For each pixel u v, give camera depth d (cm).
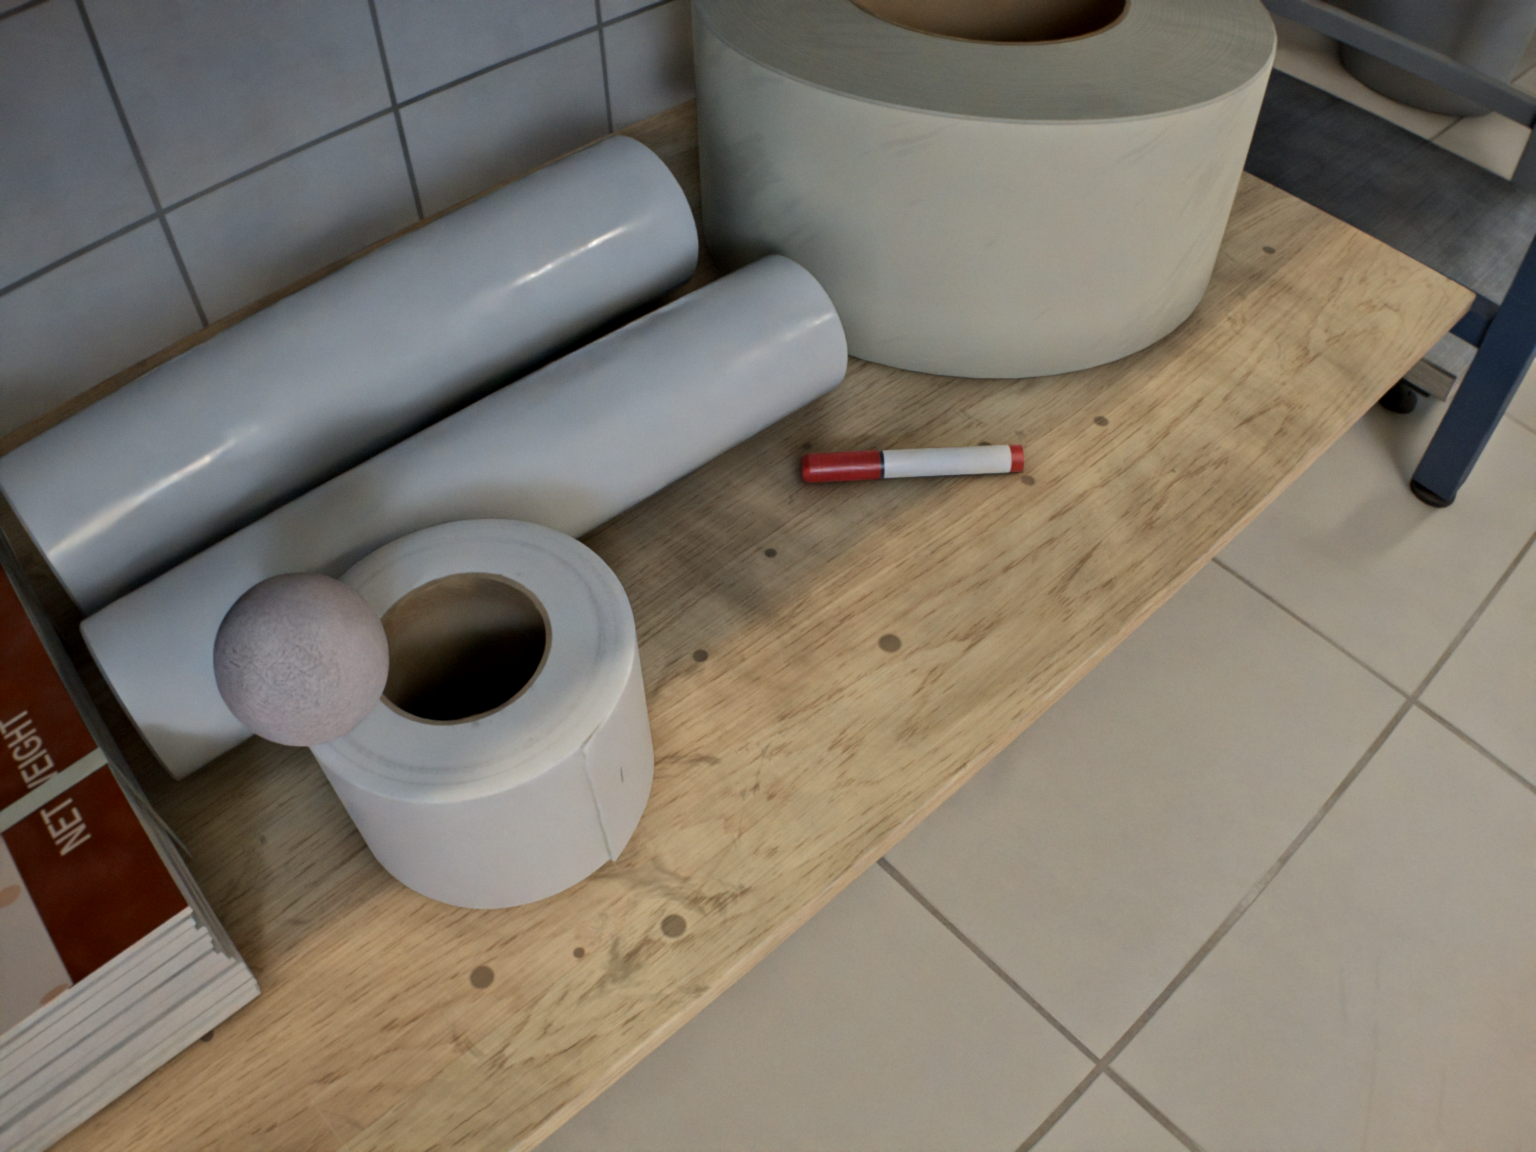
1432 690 85.6
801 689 61.6
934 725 60.1
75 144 70.8
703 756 59.2
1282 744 82.9
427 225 70.6
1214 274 84.7
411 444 60.7
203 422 60.5
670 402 64.4
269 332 63.5
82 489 57.4
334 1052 49.6
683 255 77.0
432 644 55.3
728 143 74.3
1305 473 100.5
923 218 68.1
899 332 75.2
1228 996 71.2
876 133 64.9
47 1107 44.6
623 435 63.2
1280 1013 70.3
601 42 95.8
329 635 43.2
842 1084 68.6
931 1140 66.3
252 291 87.4
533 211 70.8
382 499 58.0
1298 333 80.3
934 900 76.1
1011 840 78.8
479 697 60.0
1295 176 118.0
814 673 62.3
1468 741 82.7
